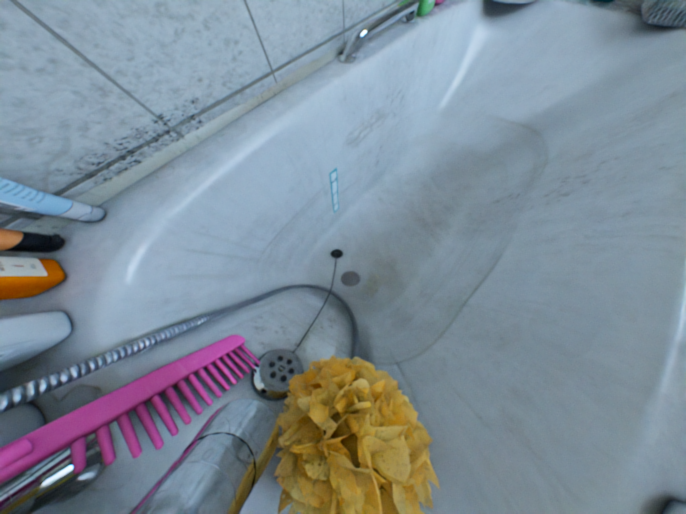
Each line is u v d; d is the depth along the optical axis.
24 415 0.108
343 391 0.113
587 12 0.334
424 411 0.183
